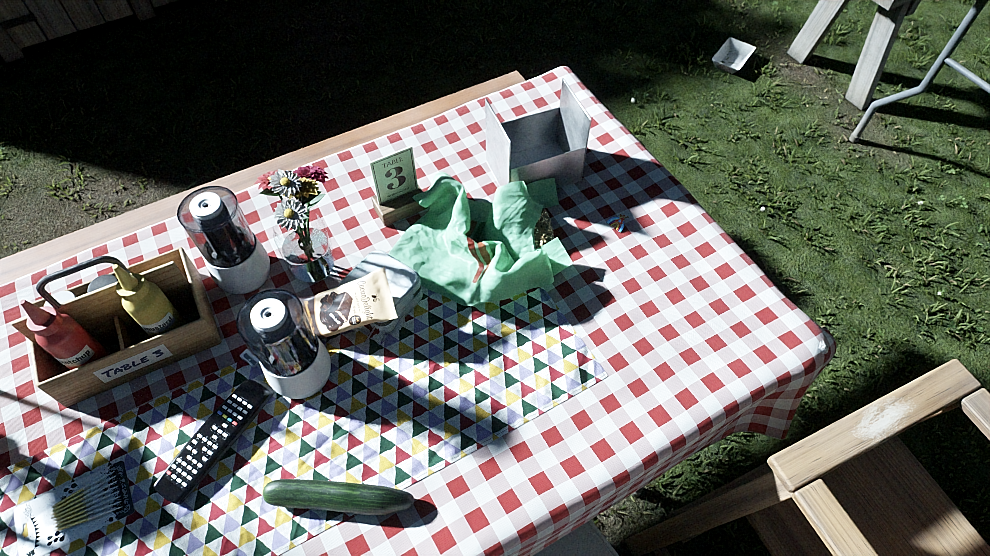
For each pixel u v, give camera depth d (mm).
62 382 906
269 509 869
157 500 876
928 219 2061
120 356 922
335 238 1120
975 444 1672
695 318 1029
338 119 2344
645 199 1164
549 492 877
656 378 973
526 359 990
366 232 1127
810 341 1002
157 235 1120
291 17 2678
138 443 920
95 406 952
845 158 2207
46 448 917
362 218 1144
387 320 949
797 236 2044
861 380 1773
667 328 1020
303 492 846
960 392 980
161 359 968
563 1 2728
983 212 2095
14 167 2224
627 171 1200
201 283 1053
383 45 2574
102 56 2549
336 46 2572
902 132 2296
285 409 948
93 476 893
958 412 1720
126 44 2589
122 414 945
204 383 971
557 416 941
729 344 1003
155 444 919
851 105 2373
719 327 1020
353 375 970
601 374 976
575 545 1117
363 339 1009
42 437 926
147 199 2141
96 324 953
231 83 2455
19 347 1006
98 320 949
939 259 1993
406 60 2522
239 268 1001
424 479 892
